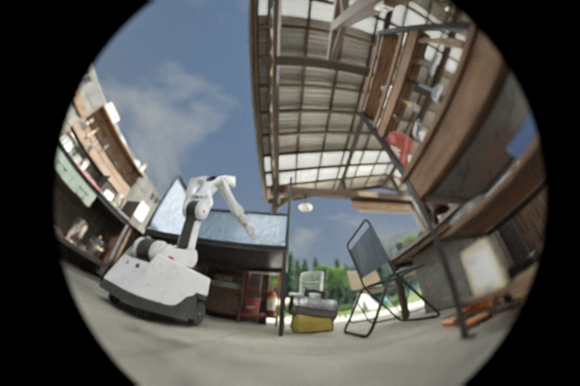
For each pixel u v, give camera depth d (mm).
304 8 1328
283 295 1155
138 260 592
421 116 2854
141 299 452
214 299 1826
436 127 456
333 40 1400
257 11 1209
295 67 2026
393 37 688
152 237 1429
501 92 189
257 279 2518
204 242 1387
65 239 484
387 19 1342
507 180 219
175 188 1936
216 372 227
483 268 276
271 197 4256
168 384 115
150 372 121
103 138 1068
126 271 513
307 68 2073
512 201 282
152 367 140
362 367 291
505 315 197
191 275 837
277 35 1363
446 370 136
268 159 3293
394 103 718
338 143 3391
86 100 691
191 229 1137
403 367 226
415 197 600
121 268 515
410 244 1315
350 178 4215
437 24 279
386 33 633
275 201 3272
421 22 1420
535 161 128
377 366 276
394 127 943
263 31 1502
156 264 622
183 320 836
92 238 842
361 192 3744
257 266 1951
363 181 4685
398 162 729
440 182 505
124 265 536
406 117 3143
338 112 2674
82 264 794
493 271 239
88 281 504
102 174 1174
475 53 203
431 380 129
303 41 1731
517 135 177
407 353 310
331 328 1219
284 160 3421
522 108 184
